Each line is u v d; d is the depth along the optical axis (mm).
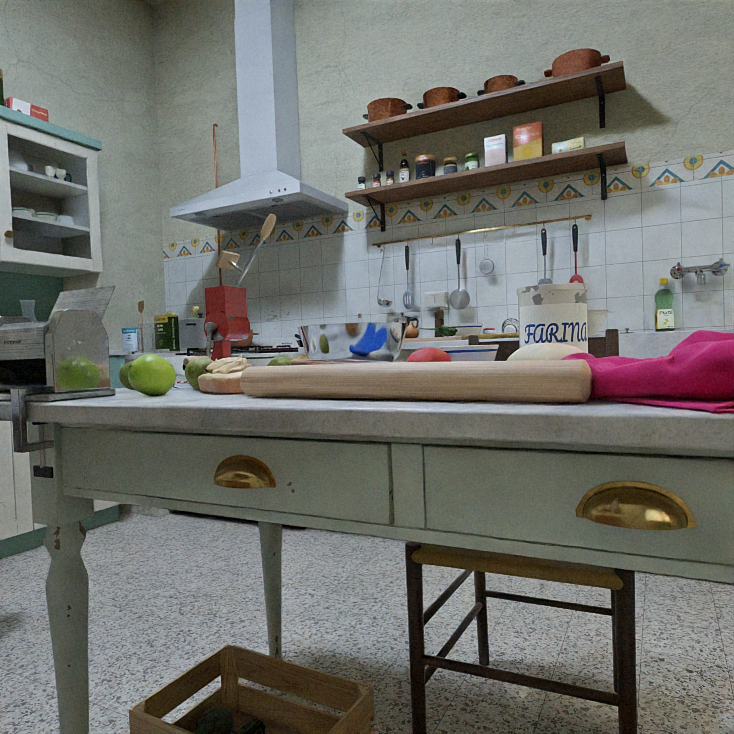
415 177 2816
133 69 3637
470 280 2855
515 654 1564
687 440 458
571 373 543
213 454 781
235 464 745
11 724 1339
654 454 545
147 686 1474
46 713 1376
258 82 3110
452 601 1905
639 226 2496
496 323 2805
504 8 2730
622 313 2542
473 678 1458
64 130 2835
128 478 867
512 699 1365
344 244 3178
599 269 2578
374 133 2892
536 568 1017
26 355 886
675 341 1940
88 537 2739
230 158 3533
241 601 1964
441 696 1387
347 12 3117
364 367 680
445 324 2926
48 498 941
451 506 625
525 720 1287
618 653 970
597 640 1622
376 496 668
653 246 2474
